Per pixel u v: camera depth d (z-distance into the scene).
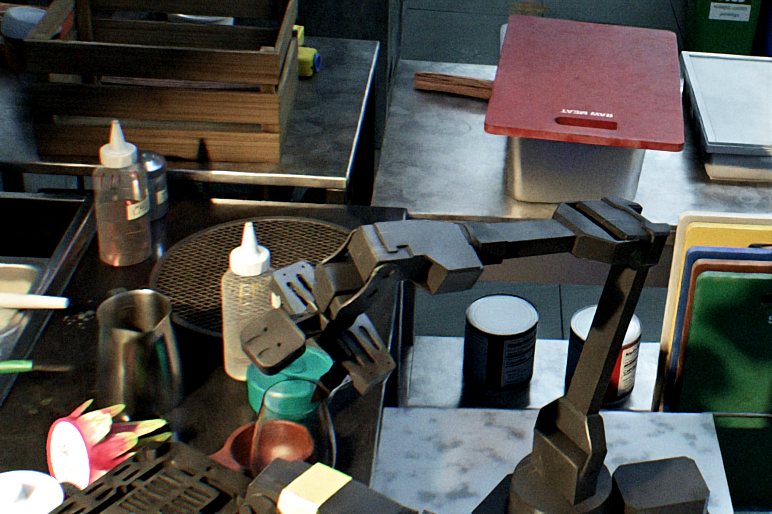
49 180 2.839
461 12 5.087
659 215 2.124
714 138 2.220
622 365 2.671
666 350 2.176
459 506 1.613
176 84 2.152
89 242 1.813
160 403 1.510
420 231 1.232
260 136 2.002
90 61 1.900
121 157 1.713
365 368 1.236
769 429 2.053
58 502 1.288
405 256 1.202
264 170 2.003
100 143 1.962
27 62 1.885
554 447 1.530
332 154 2.078
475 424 1.757
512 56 2.094
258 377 1.512
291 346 1.168
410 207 2.040
